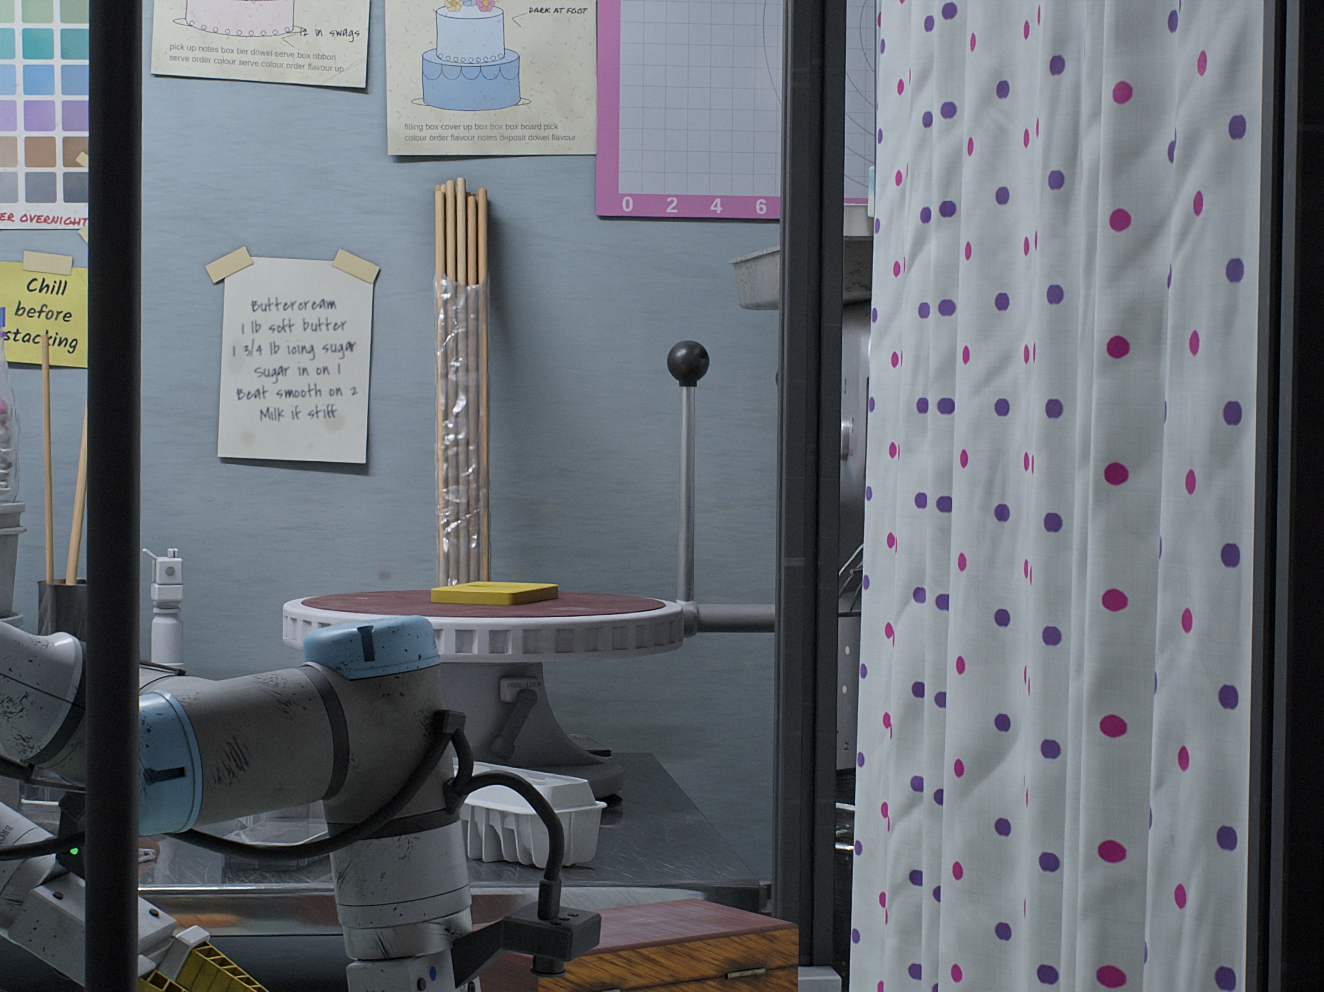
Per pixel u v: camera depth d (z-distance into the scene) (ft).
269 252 9.476
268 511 9.507
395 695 4.276
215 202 9.450
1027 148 5.299
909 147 6.074
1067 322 4.992
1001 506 5.432
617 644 7.952
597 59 9.577
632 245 9.613
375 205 9.510
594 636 7.898
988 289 5.444
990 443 5.449
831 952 6.666
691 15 9.593
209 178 9.445
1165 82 4.425
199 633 9.496
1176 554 4.155
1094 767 4.558
